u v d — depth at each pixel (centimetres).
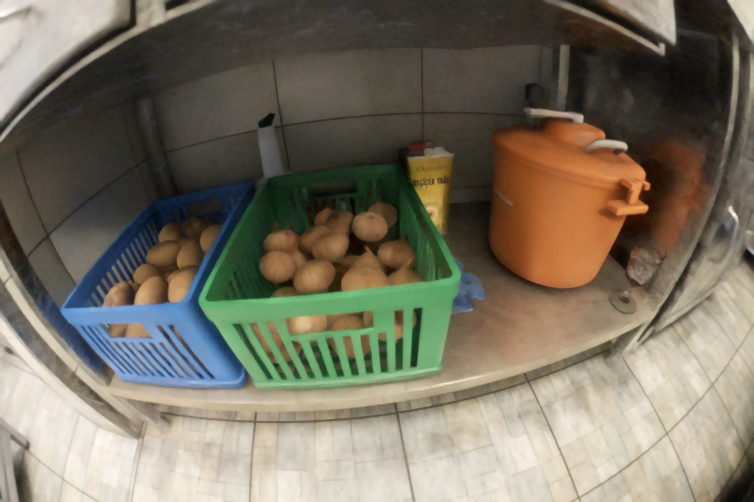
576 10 12.0
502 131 52.3
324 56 63.2
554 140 43.1
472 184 90.5
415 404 58.1
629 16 10.2
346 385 38.9
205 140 70.5
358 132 76.7
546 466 40.4
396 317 34.6
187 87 60.4
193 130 68.0
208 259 34.8
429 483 42.3
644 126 44.7
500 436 48.8
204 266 33.5
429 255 41.1
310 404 37.9
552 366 61.2
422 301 29.8
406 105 73.7
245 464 45.0
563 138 42.4
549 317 47.3
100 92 20.3
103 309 26.1
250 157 76.1
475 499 38.0
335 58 63.9
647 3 8.9
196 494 36.4
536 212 45.4
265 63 61.7
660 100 37.1
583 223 40.8
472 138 81.3
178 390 37.0
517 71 69.4
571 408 50.3
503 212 53.4
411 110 74.7
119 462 36.2
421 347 35.6
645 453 33.2
